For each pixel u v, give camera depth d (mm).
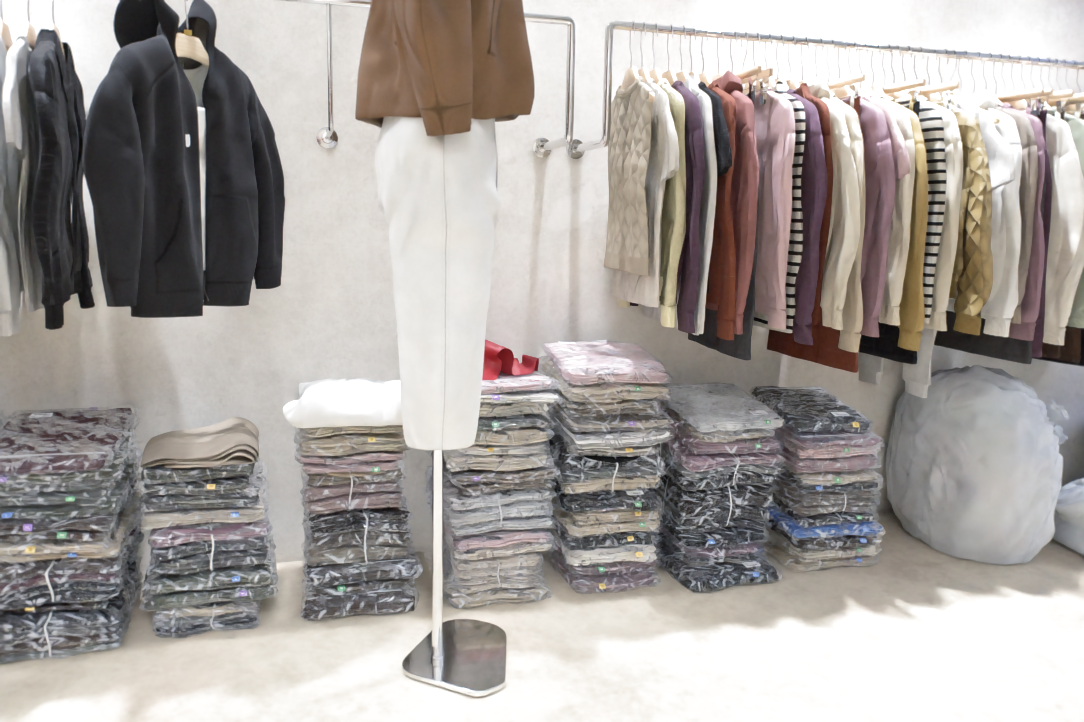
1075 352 2763
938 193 2526
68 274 2014
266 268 2459
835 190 2460
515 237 2732
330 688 1990
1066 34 3170
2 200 1929
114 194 1909
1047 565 2811
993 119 2582
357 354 2657
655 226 2337
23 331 2397
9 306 1905
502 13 1658
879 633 2317
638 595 2519
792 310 2454
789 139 2363
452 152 1646
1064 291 2652
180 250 2074
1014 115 2622
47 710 1878
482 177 1698
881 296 2467
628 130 2458
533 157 2706
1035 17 3122
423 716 1887
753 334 3020
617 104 2553
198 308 2114
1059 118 2707
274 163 2471
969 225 2569
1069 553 2919
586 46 2695
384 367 2687
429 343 1722
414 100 1643
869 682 2068
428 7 1460
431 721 1869
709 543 2598
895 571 2735
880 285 2460
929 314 2569
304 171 2529
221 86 2201
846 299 2503
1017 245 2582
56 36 1985
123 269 1947
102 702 1913
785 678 2078
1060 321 2667
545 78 2676
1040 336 2711
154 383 2512
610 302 2855
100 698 1928
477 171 1685
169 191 2053
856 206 2382
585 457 2496
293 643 2194
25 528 2027
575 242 2789
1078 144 2681
